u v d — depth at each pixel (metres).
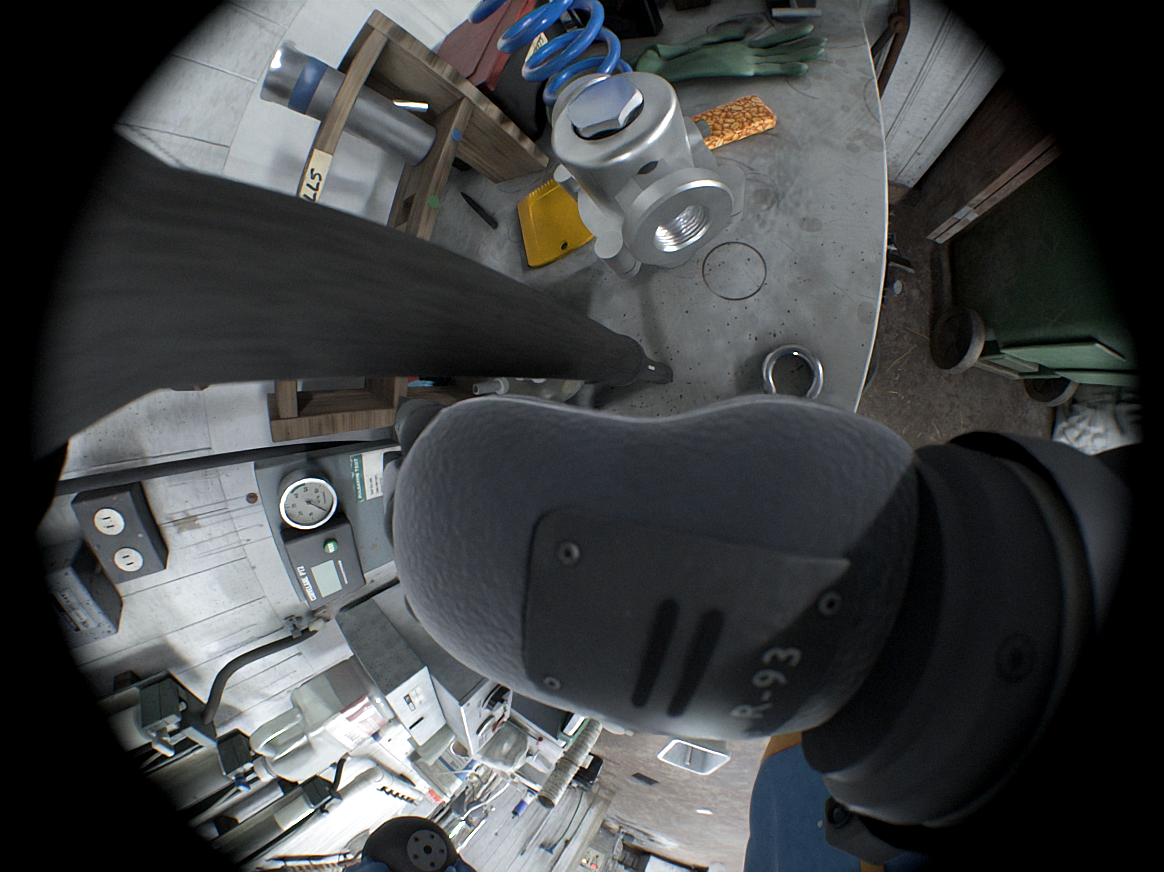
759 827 0.085
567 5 0.058
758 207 0.165
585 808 1.661
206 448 0.184
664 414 0.235
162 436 0.126
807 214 0.147
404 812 0.833
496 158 0.234
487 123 0.174
